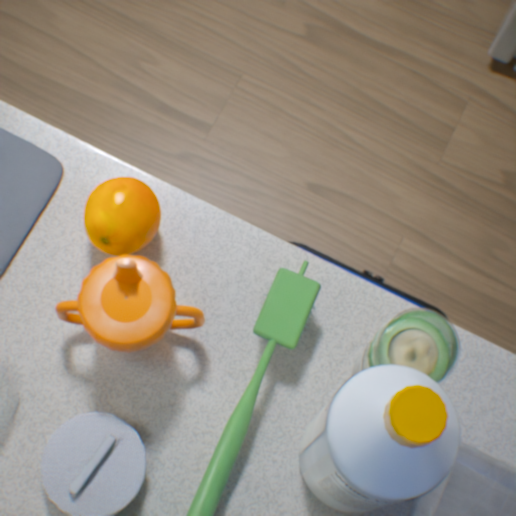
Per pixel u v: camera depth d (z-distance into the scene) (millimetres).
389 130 1839
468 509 708
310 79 1866
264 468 710
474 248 1767
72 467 680
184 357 735
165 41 1872
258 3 1917
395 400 500
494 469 718
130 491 678
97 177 781
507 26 1756
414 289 1731
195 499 682
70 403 717
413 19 1930
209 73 1855
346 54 1891
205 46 1875
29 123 794
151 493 698
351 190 1790
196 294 753
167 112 1819
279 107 1840
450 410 553
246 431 695
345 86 1866
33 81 1822
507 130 1857
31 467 699
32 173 772
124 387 724
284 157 1804
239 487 704
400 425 496
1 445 703
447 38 1920
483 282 1745
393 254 1752
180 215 775
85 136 1790
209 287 756
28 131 791
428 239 1767
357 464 539
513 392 744
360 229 1764
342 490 592
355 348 747
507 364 751
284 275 718
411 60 1897
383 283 1602
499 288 1744
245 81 1854
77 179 779
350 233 1760
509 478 717
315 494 691
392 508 707
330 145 1819
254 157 1800
